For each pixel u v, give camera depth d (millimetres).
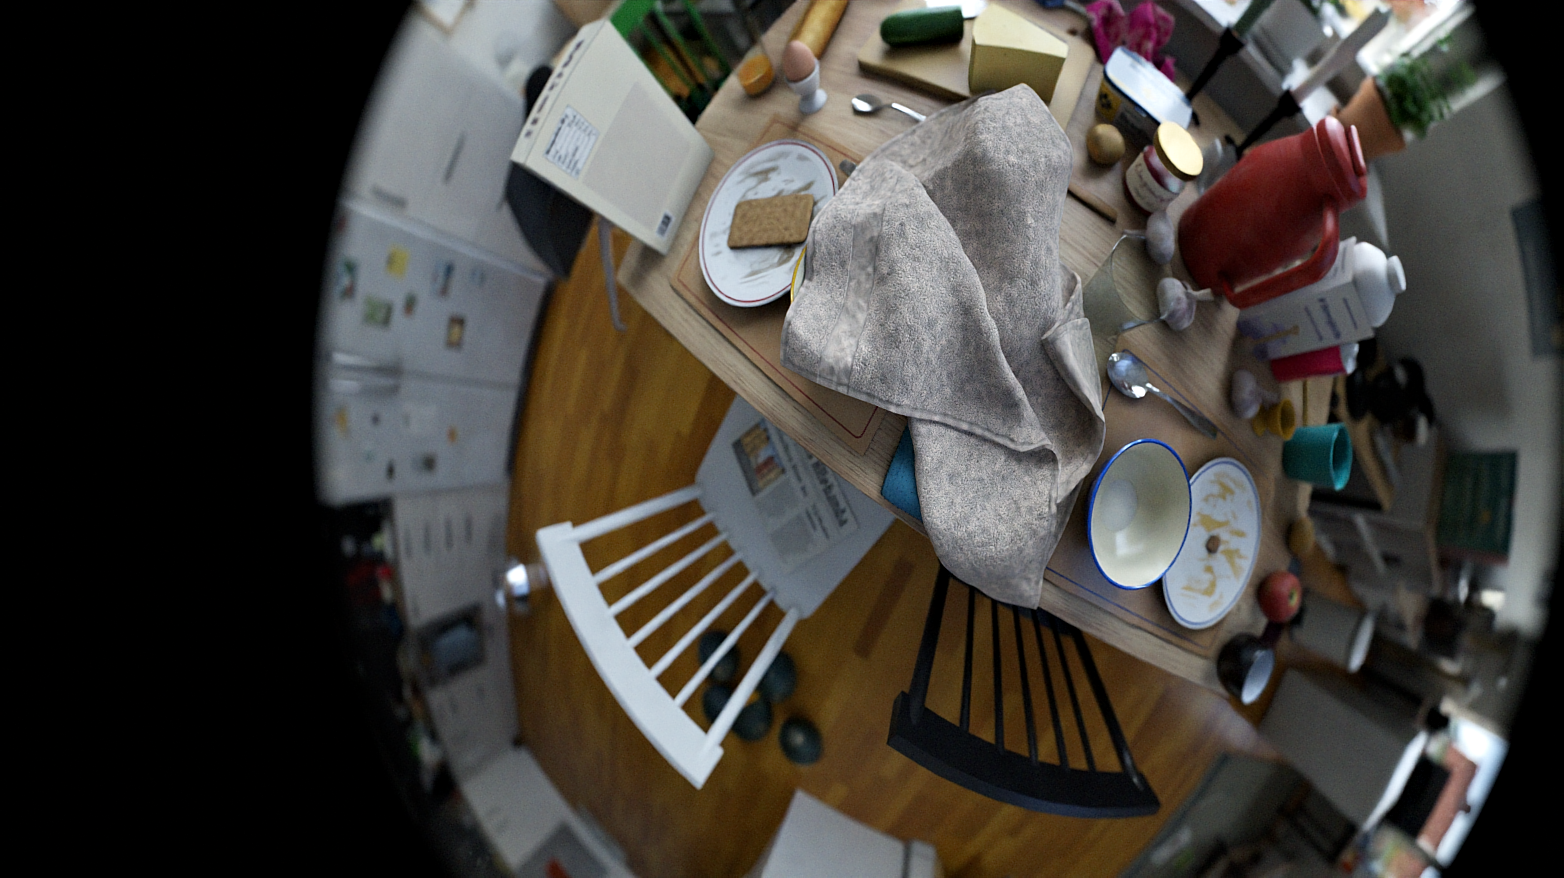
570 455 1075
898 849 989
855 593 1077
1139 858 1021
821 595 634
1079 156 368
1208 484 340
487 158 431
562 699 1017
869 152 366
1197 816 1033
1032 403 342
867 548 639
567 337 1093
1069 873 1028
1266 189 208
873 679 1066
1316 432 299
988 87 344
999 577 332
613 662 282
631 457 1081
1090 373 339
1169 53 493
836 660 1067
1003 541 320
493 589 917
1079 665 1074
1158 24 318
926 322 288
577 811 962
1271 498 357
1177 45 464
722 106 368
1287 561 354
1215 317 364
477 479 761
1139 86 310
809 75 314
